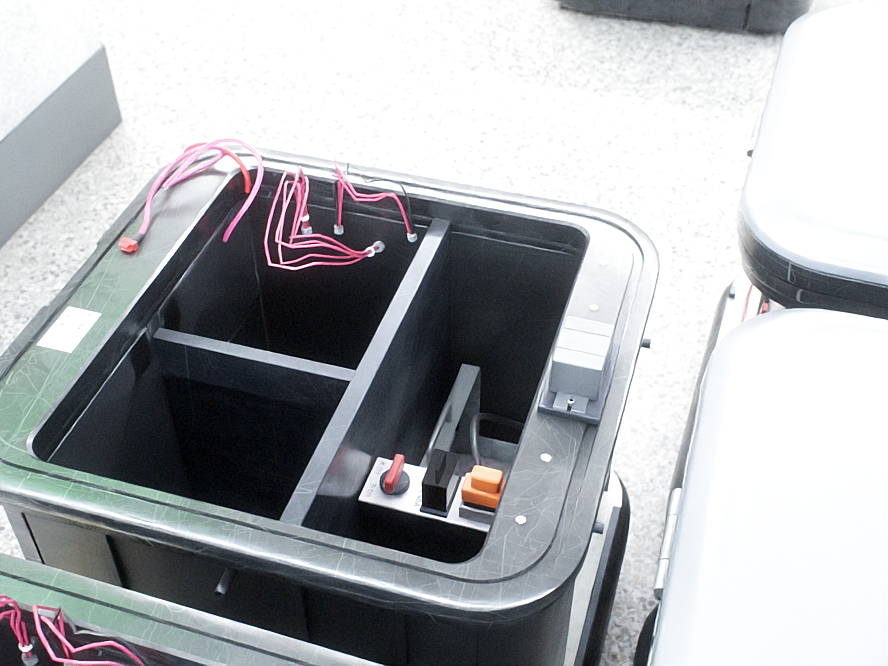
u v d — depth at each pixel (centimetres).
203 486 132.0
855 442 88.5
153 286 114.6
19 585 88.0
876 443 88.2
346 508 107.3
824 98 126.0
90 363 105.7
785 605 78.2
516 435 145.3
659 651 78.0
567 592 107.6
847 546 81.4
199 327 127.0
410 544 115.5
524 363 136.2
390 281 133.8
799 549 81.6
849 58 131.9
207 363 116.7
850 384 93.4
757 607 78.3
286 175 127.7
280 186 122.1
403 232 128.1
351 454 105.2
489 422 145.2
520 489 94.2
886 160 116.1
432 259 120.3
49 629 83.3
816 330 98.7
